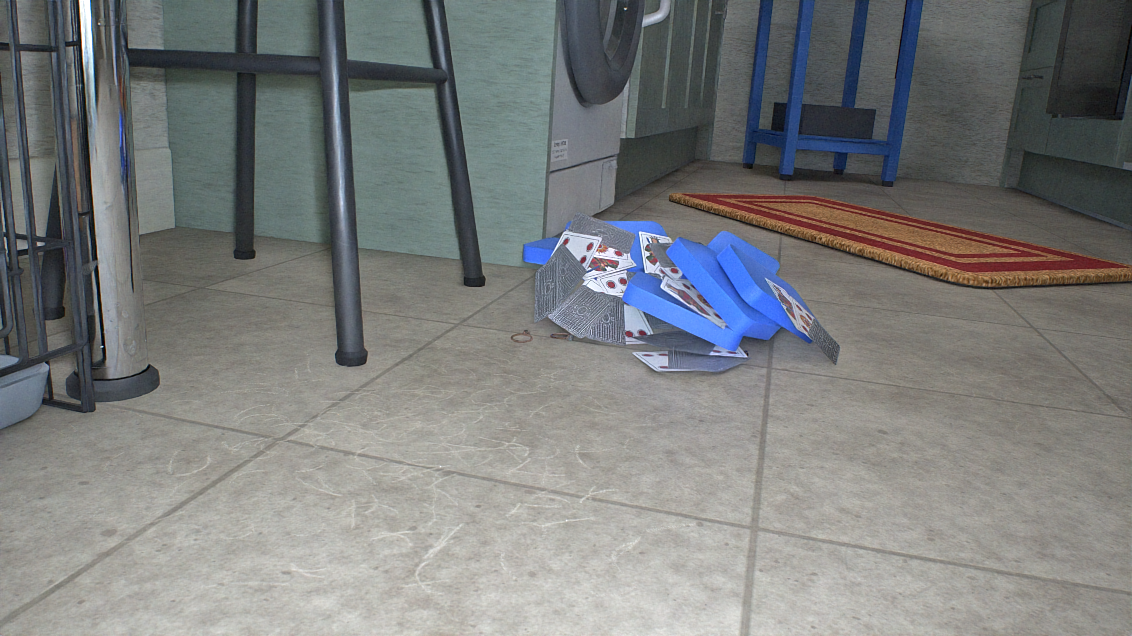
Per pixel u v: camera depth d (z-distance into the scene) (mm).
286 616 358
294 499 459
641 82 1636
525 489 490
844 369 757
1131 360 849
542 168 1062
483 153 1078
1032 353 851
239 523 430
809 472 537
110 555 392
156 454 500
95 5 513
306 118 1134
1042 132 2663
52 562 382
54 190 726
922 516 486
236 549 406
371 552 413
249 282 929
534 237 1087
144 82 1144
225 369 652
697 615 379
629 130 1640
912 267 1244
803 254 1342
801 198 2010
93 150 534
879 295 1077
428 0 863
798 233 1489
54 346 677
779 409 646
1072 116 2527
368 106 1105
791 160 2672
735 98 3303
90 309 560
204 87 1165
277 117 1145
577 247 848
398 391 631
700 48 2607
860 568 426
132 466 482
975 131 3097
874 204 2165
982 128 3088
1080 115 2362
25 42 950
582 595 389
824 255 1346
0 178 458
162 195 1189
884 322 938
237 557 399
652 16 1471
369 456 519
